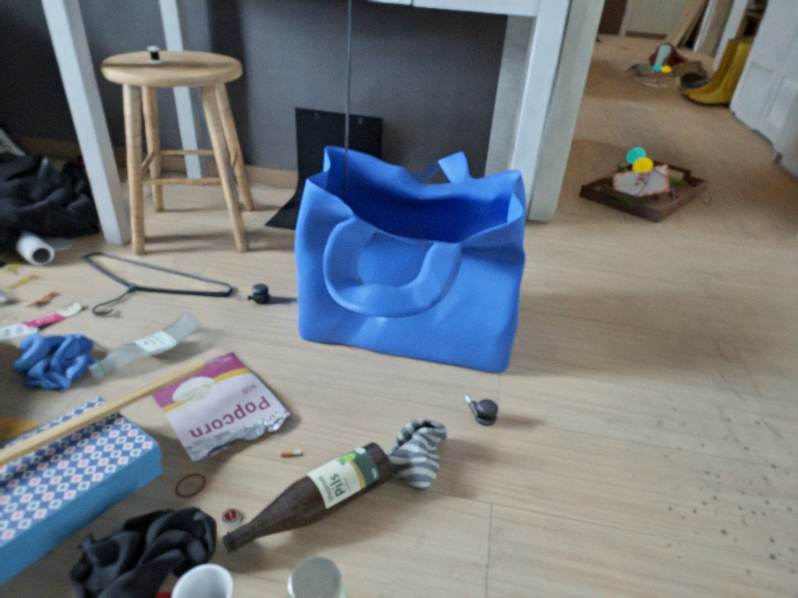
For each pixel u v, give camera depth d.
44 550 0.752
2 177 1.589
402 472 0.877
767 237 1.785
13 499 0.749
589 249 1.634
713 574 0.790
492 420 1.003
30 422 0.946
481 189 1.138
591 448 0.977
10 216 1.339
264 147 1.843
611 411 1.060
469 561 0.784
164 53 1.425
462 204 1.162
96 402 0.909
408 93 1.662
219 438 0.931
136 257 1.436
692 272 1.553
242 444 0.937
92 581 0.709
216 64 1.350
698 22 5.418
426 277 0.852
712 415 1.068
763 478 0.944
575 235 1.710
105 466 0.803
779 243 1.752
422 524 0.829
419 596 0.738
